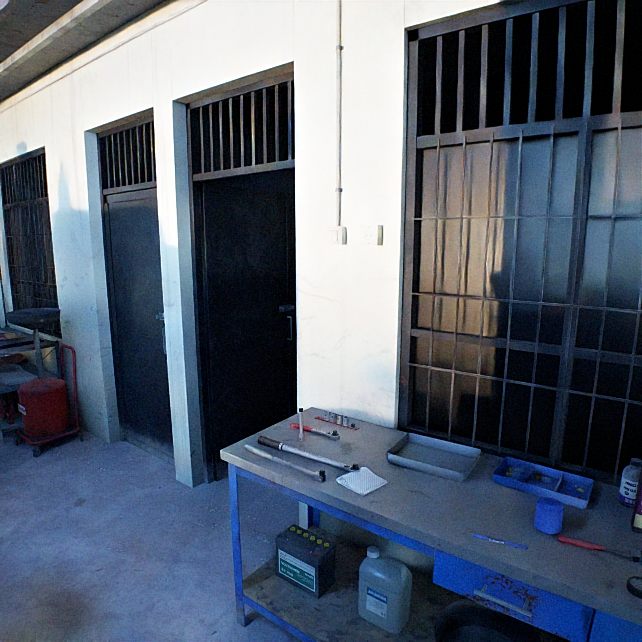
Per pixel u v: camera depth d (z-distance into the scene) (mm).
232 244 2996
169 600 2048
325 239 2065
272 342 3429
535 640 1490
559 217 1490
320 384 2211
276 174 3429
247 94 2381
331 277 2077
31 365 4382
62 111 3390
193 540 2491
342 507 1429
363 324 2010
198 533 2554
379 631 1656
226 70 2281
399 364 1965
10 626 1848
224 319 3013
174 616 1954
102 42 2933
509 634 1600
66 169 3468
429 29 1666
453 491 1464
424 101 4066
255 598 1825
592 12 1355
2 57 3148
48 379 3568
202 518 2699
